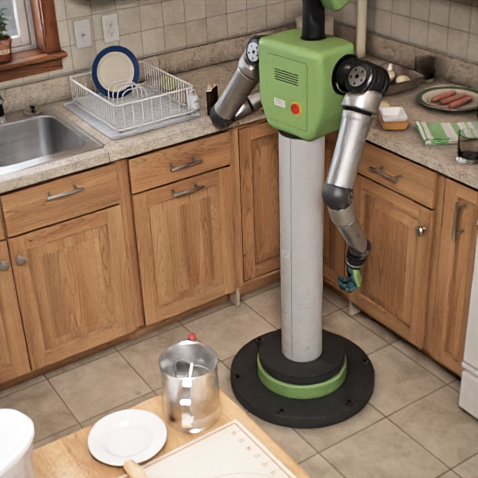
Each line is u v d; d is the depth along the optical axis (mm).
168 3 3490
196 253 3295
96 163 2855
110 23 3371
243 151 3258
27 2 3259
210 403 1592
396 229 2999
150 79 3565
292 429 2884
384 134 2894
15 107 3275
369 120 2408
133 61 3283
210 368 1648
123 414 1638
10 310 2920
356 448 2788
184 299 3351
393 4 3526
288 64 2504
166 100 3230
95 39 3368
